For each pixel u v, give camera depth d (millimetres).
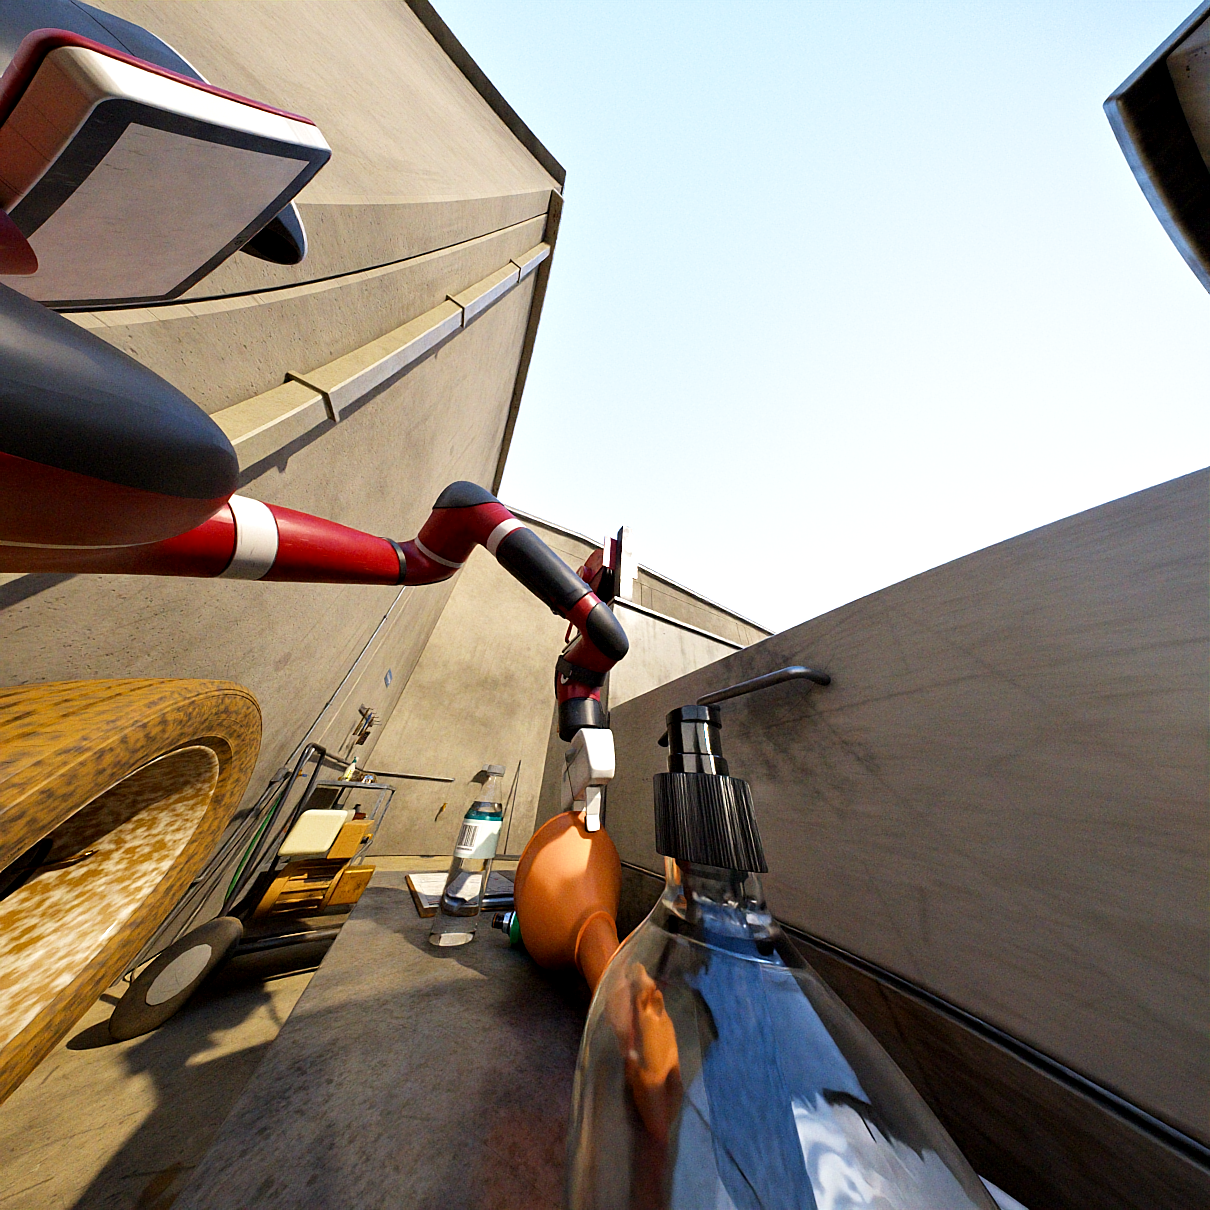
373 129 1733
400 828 4717
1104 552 230
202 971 1509
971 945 225
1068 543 242
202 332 930
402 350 1603
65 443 171
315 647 2018
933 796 250
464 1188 189
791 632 392
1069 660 224
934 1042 229
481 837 460
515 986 337
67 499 187
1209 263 409
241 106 212
